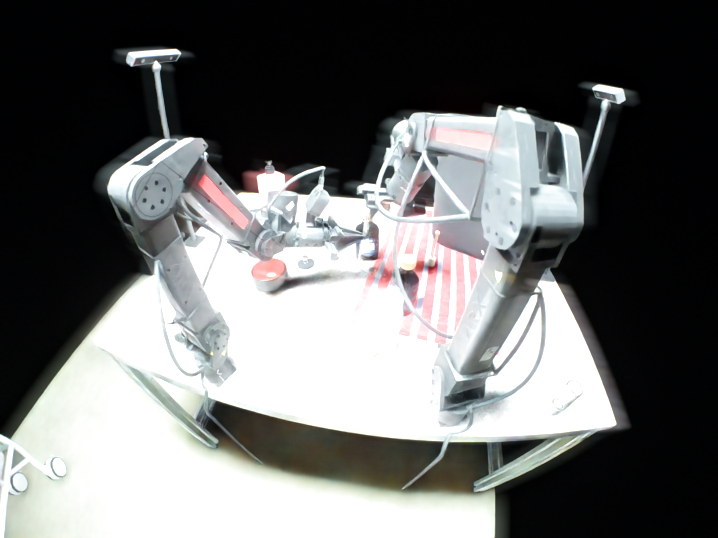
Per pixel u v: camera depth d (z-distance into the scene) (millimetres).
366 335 486
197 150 276
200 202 328
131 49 806
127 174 227
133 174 223
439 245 852
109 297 1516
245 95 957
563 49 635
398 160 537
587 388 451
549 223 196
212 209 348
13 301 768
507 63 731
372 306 498
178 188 271
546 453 524
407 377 499
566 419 405
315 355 530
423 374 504
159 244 283
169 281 298
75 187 1111
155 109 1014
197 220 396
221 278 695
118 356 473
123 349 483
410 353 542
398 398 464
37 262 917
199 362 429
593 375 475
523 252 211
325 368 508
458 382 345
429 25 708
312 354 532
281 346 542
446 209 753
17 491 450
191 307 357
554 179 223
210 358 409
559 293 694
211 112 1014
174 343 519
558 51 646
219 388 453
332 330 582
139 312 575
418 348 552
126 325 537
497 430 407
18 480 484
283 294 661
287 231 534
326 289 681
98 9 641
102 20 684
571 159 193
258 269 676
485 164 222
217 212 358
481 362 333
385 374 503
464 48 736
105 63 839
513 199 197
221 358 426
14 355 754
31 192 816
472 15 652
